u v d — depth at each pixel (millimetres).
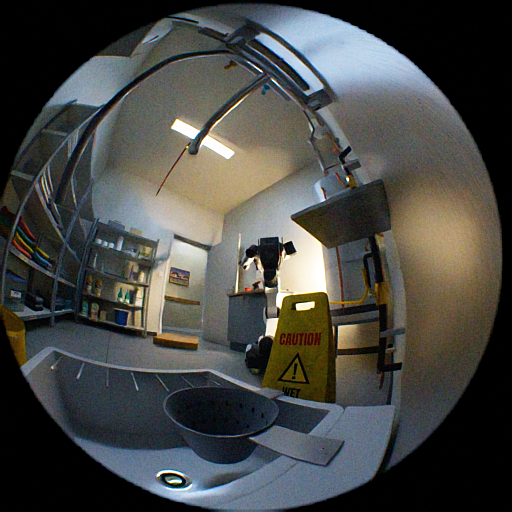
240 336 2242
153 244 2772
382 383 520
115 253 2240
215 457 125
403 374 177
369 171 326
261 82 177
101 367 254
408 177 80
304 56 78
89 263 1979
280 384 521
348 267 1235
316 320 604
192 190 3577
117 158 2289
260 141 2385
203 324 3466
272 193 3308
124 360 931
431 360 54
